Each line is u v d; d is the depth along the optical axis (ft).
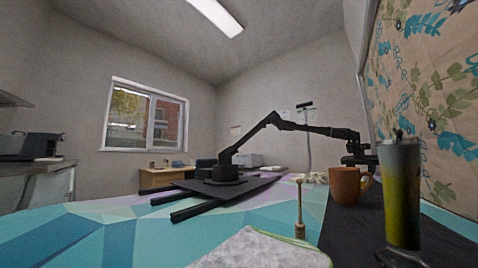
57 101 3.902
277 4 4.806
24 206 1.432
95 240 0.547
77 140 4.400
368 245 0.504
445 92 0.602
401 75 1.007
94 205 1.001
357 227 0.681
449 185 0.634
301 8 4.900
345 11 4.468
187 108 9.239
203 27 5.889
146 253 0.535
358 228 0.669
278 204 1.229
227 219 0.957
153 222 0.860
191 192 1.524
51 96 3.768
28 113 3.356
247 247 0.565
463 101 0.539
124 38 5.831
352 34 4.631
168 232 0.750
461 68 0.534
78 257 0.428
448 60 0.573
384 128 1.685
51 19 3.863
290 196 1.447
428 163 0.774
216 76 10.206
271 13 5.238
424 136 0.804
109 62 5.503
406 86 0.962
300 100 6.900
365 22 1.302
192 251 0.591
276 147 7.513
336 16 5.048
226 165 1.930
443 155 0.652
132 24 5.148
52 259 0.419
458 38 0.537
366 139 4.930
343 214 0.884
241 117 9.390
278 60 7.951
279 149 7.387
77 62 4.422
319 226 0.776
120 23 4.944
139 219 0.880
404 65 0.921
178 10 4.889
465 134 0.546
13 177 1.380
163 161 7.386
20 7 3.105
